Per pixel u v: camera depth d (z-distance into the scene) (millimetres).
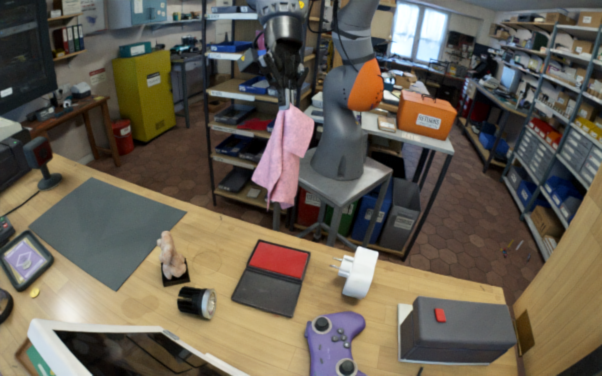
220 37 4362
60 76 1845
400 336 383
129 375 155
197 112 3745
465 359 328
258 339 383
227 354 356
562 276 296
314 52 1575
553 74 1917
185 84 2948
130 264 463
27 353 260
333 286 478
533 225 2001
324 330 374
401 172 2152
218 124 1689
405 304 438
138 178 2302
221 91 1533
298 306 439
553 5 1948
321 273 501
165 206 613
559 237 1785
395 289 477
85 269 431
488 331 308
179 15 2921
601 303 195
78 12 1603
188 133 3143
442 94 5181
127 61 2301
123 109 2663
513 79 3064
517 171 2658
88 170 713
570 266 282
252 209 2095
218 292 446
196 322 393
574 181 1766
